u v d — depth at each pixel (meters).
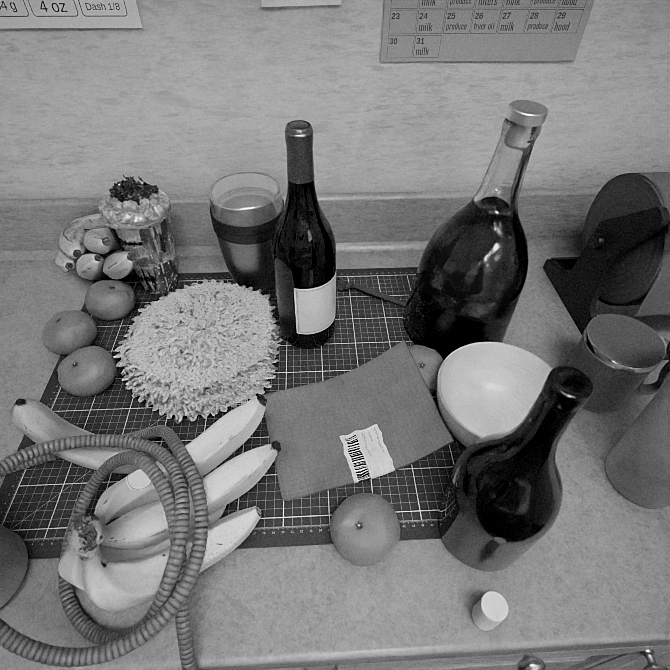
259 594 0.459
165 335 0.630
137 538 0.405
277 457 0.552
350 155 0.741
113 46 0.615
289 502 0.519
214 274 0.786
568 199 0.794
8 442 0.571
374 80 0.661
